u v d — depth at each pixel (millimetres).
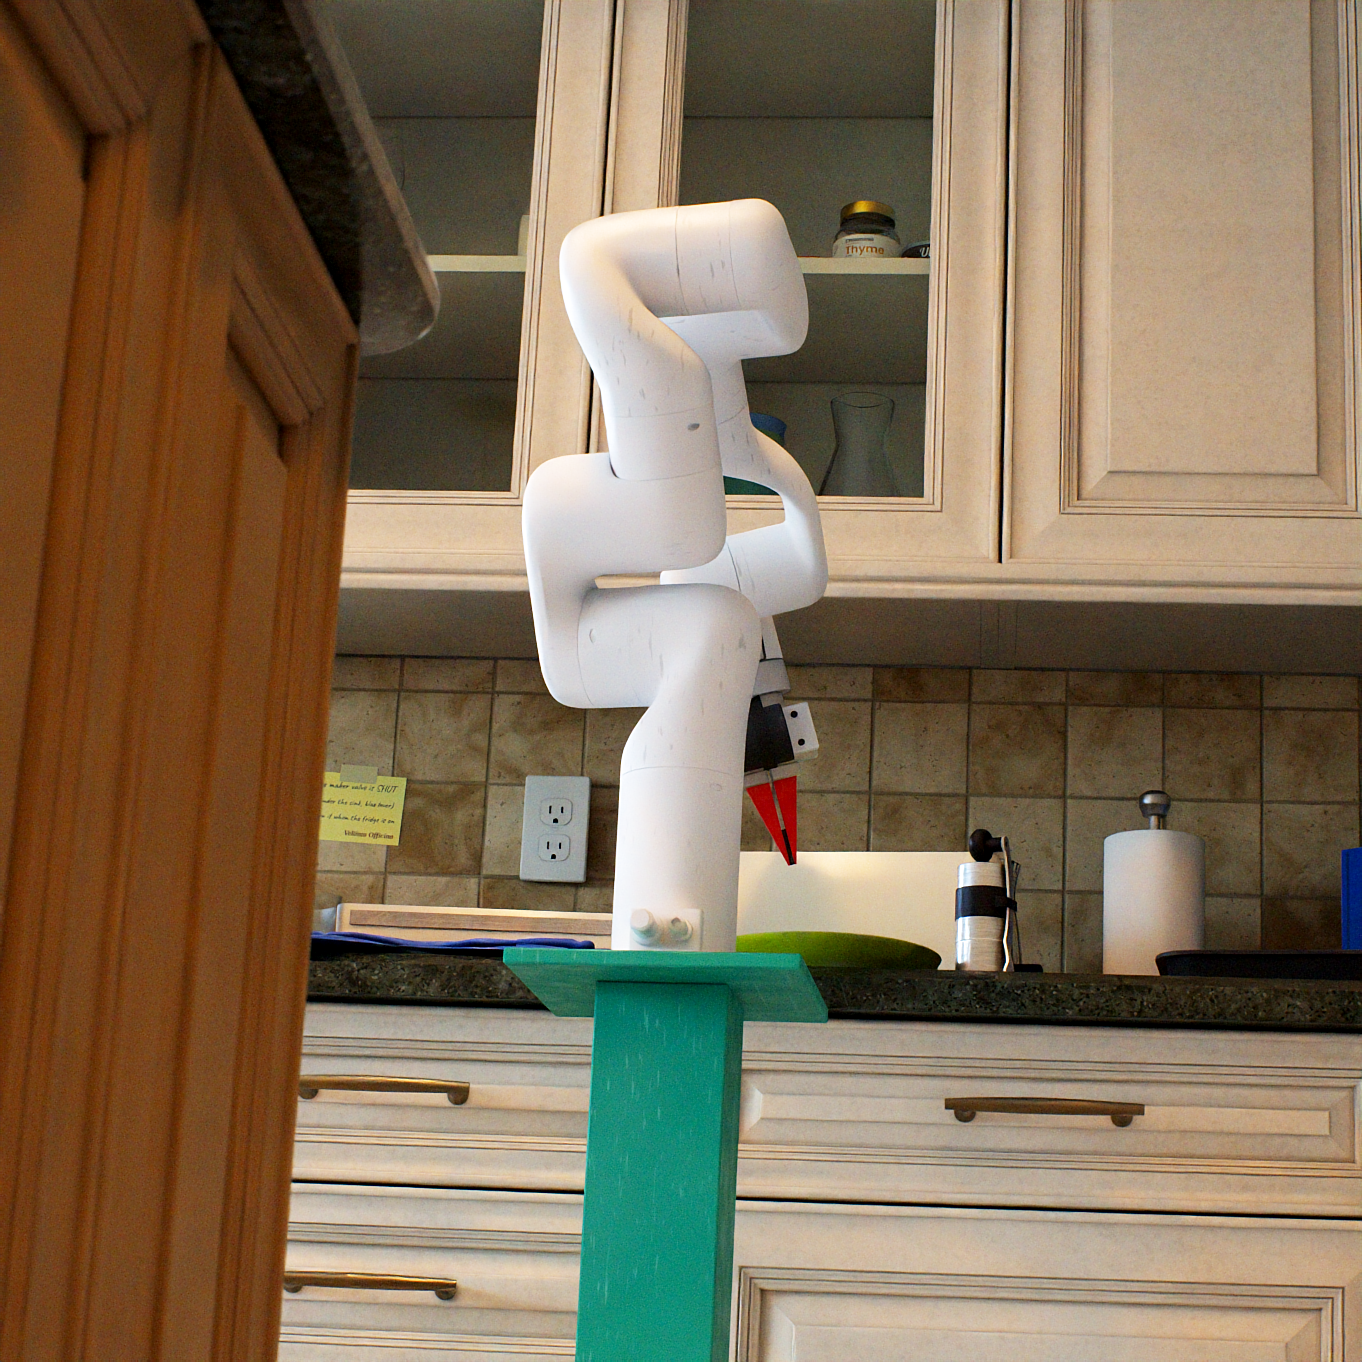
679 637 2377
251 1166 1056
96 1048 866
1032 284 3053
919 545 2985
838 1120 2552
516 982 2577
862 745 3278
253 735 1045
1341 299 3027
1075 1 3136
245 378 1068
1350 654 3178
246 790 1037
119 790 887
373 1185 2789
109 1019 870
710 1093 2270
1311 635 3123
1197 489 2981
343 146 1044
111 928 876
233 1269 1040
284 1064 1107
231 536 1016
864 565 2964
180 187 940
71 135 856
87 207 871
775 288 2362
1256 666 3235
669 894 2321
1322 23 3110
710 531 2371
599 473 2374
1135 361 3016
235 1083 1054
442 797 3304
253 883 1074
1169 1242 2500
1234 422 2989
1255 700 3253
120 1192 899
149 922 924
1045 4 3138
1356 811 3209
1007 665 3274
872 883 2816
